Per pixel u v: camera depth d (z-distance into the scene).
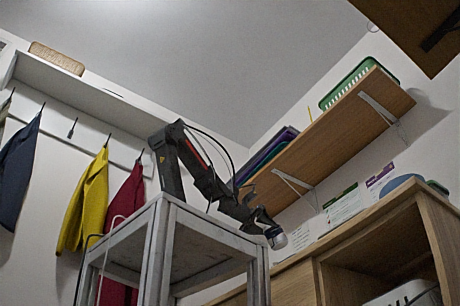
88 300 0.806
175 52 1.883
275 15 1.733
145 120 1.774
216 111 2.178
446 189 0.957
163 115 2.106
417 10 0.484
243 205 1.234
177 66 1.947
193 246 0.853
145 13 1.712
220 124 2.253
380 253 0.895
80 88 1.621
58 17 1.684
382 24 0.508
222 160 2.178
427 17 0.490
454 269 0.590
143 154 1.807
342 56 1.898
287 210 1.783
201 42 1.843
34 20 1.677
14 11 1.613
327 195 1.578
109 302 1.121
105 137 1.720
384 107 1.334
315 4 1.682
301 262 0.894
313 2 1.675
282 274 0.935
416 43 0.528
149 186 1.731
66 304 1.131
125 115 1.748
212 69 1.965
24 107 1.505
